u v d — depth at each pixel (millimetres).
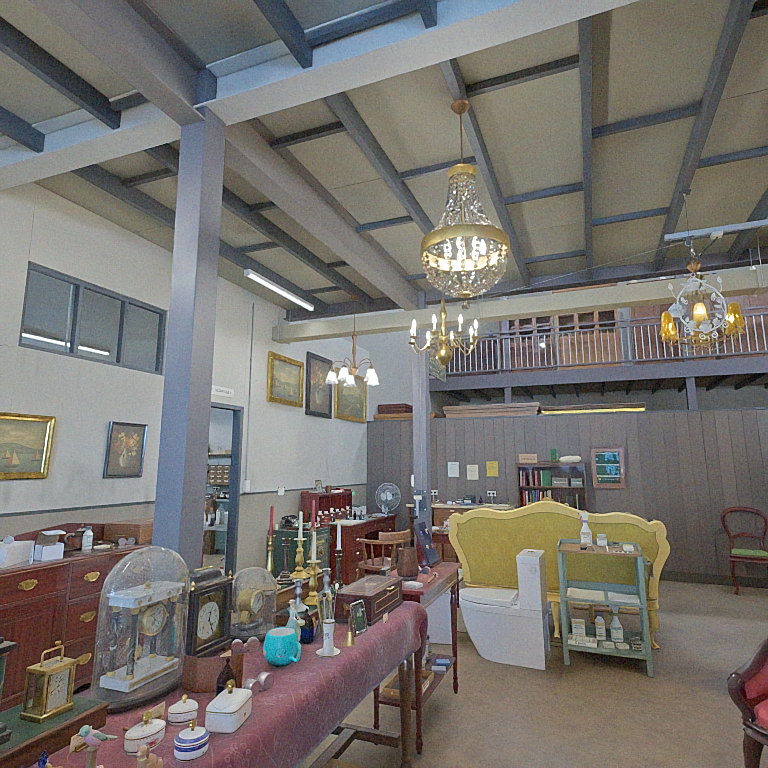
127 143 2830
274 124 2998
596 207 3968
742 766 2609
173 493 2235
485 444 7857
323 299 6130
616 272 5130
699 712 3160
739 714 3143
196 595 1872
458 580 5434
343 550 6120
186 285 2397
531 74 2571
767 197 3721
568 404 14136
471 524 4775
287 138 3089
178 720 1436
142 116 2795
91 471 3878
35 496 3488
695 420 6884
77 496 3764
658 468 6954
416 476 5491
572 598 3930
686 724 3013
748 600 5775
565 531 4460
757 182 3643
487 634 3976
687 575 6646
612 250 4759
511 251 4476
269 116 2931
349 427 8020
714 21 2333
